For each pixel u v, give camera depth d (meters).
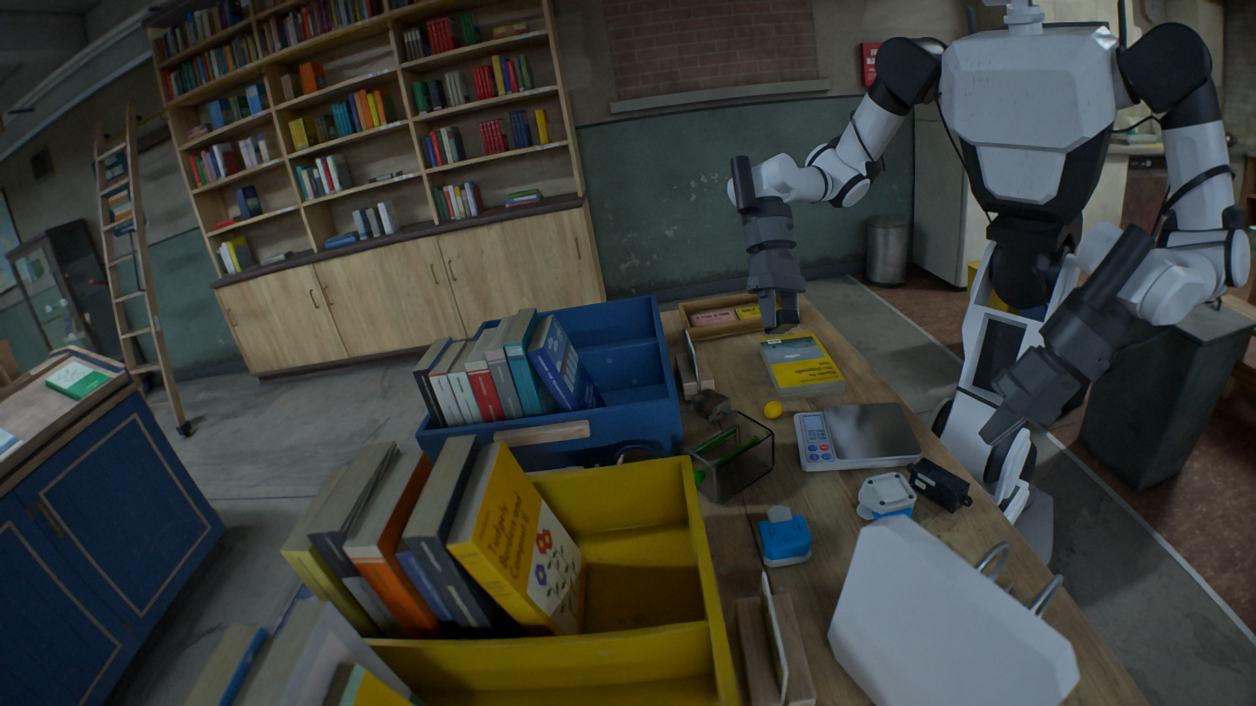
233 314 2.846
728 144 2.969
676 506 0.584
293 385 3.023
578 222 2.737
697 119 2.897
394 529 0.383
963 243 2.659
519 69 2.489
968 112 0.626
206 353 3.376
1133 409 1.171
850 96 2.855
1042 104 0.525
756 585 0.497
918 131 2.881
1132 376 1.168
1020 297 0.743
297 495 1.892
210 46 2.265
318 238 2.827
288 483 1.980
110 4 2.128
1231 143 2.493
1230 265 0.380
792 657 0.379
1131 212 2.648
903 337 2.419
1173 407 1.007
